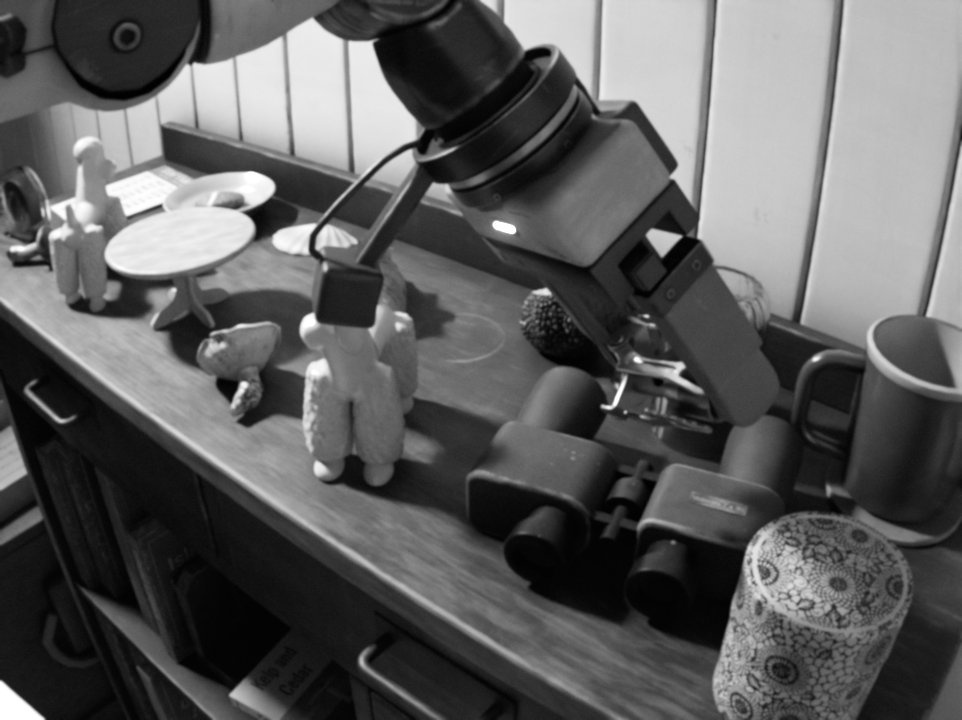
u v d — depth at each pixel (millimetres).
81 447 807
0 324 836
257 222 850
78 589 1087
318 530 498
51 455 964
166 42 244
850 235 561
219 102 949
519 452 487
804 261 594
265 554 610
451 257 774
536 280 722
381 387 507
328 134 854
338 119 836
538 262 364
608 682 409
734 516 442
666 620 433
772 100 557
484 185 329
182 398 604
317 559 510
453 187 342
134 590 1005
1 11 232
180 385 617
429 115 322
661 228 346
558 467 476
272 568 612
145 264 629
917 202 519
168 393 609
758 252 615
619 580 465
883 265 554
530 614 446
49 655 1192
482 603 453
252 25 276
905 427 451
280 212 869
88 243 689
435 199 772
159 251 647
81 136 1208
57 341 669
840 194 554
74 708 1260
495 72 312
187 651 989
